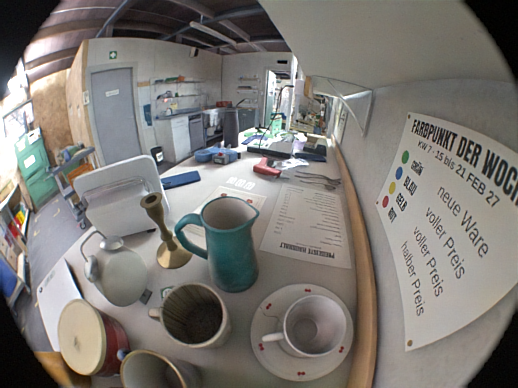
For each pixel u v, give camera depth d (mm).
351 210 422
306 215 421
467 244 51
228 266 198
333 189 535
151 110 2287
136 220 285
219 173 591
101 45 703
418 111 157
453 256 66
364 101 470
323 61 234
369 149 404
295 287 240
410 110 182
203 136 3361
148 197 218
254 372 128
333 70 285
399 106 222
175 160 2746
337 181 584
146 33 1574
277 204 454
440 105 99
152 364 84
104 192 238
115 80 1336
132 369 55
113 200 233
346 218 419
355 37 101
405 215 176
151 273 238
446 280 64
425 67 78
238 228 169
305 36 137
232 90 4089
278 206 447
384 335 120
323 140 815
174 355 128
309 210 440
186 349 142
